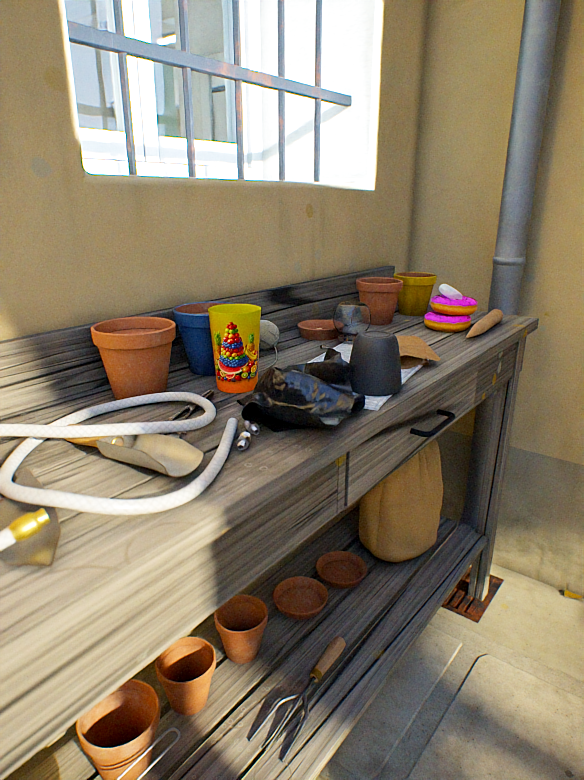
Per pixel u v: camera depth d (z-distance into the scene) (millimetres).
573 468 1540
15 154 714
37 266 768
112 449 591
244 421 735
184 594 545
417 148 1572
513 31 1350
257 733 971
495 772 1129
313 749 943
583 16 1258
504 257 1401
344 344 1104
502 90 1399
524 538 1687
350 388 761
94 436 617
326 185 1270
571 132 1332
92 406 787
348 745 1184
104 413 761
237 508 545
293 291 1214
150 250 913
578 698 1296
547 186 1394
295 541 696
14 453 611
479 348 1092
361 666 1110
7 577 433
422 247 1641
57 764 918
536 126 1291
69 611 407
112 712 933
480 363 1067
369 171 1416
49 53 722
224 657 1143
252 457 633
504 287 1421
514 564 1731
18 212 732
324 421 697
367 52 1336
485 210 1502
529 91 1270
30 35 699
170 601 531
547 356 1504
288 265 1213
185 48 973
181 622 551
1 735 412
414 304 1376
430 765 1143
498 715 1253
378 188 1449
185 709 994
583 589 1615
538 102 1274
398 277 1367
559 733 1211
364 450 792
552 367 1503
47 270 780
